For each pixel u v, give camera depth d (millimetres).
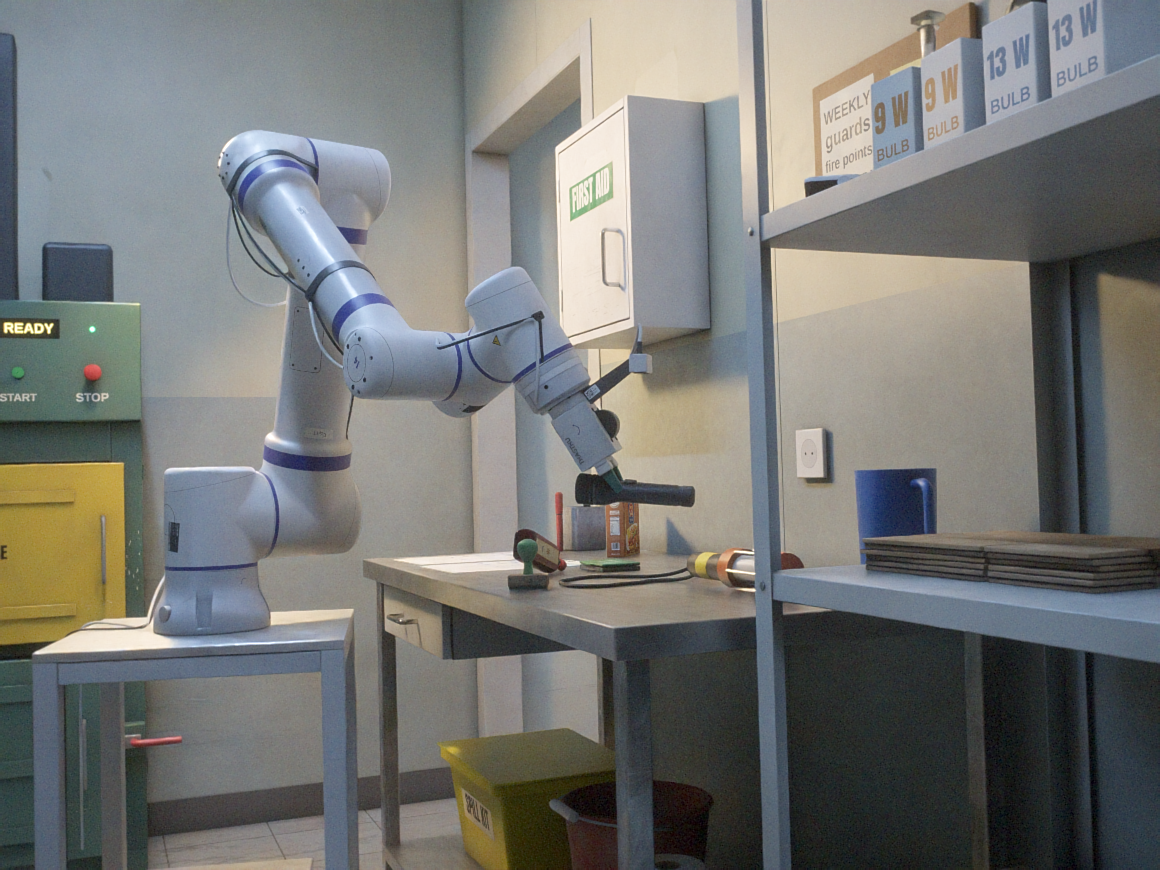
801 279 2104
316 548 2200
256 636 1991
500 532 3895
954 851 1742
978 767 1605
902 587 1137
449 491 3924
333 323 1727
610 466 1637
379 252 3872
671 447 2586
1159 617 871
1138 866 1431
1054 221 1274
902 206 1181
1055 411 1537
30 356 2946
